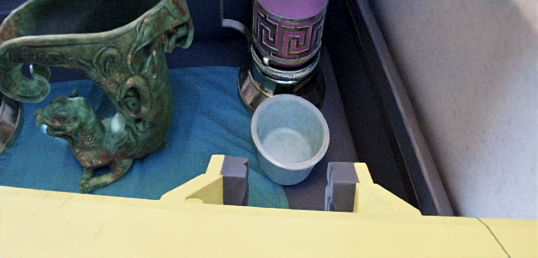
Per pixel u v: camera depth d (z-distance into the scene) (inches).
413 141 10.69
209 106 16.29
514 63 7.42
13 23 10.35
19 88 11.00
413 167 10.68
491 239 3.55
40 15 10.80
